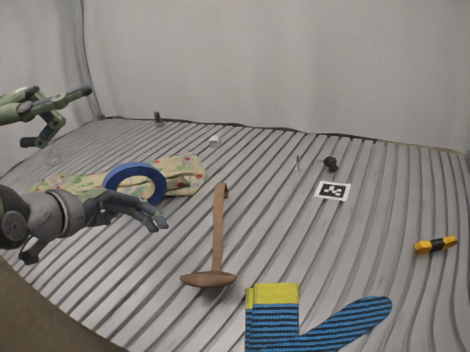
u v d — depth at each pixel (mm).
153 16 837
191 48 869
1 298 1069
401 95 706
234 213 598
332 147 808
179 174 730
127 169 564
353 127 850
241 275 455
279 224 556
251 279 444
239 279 446
